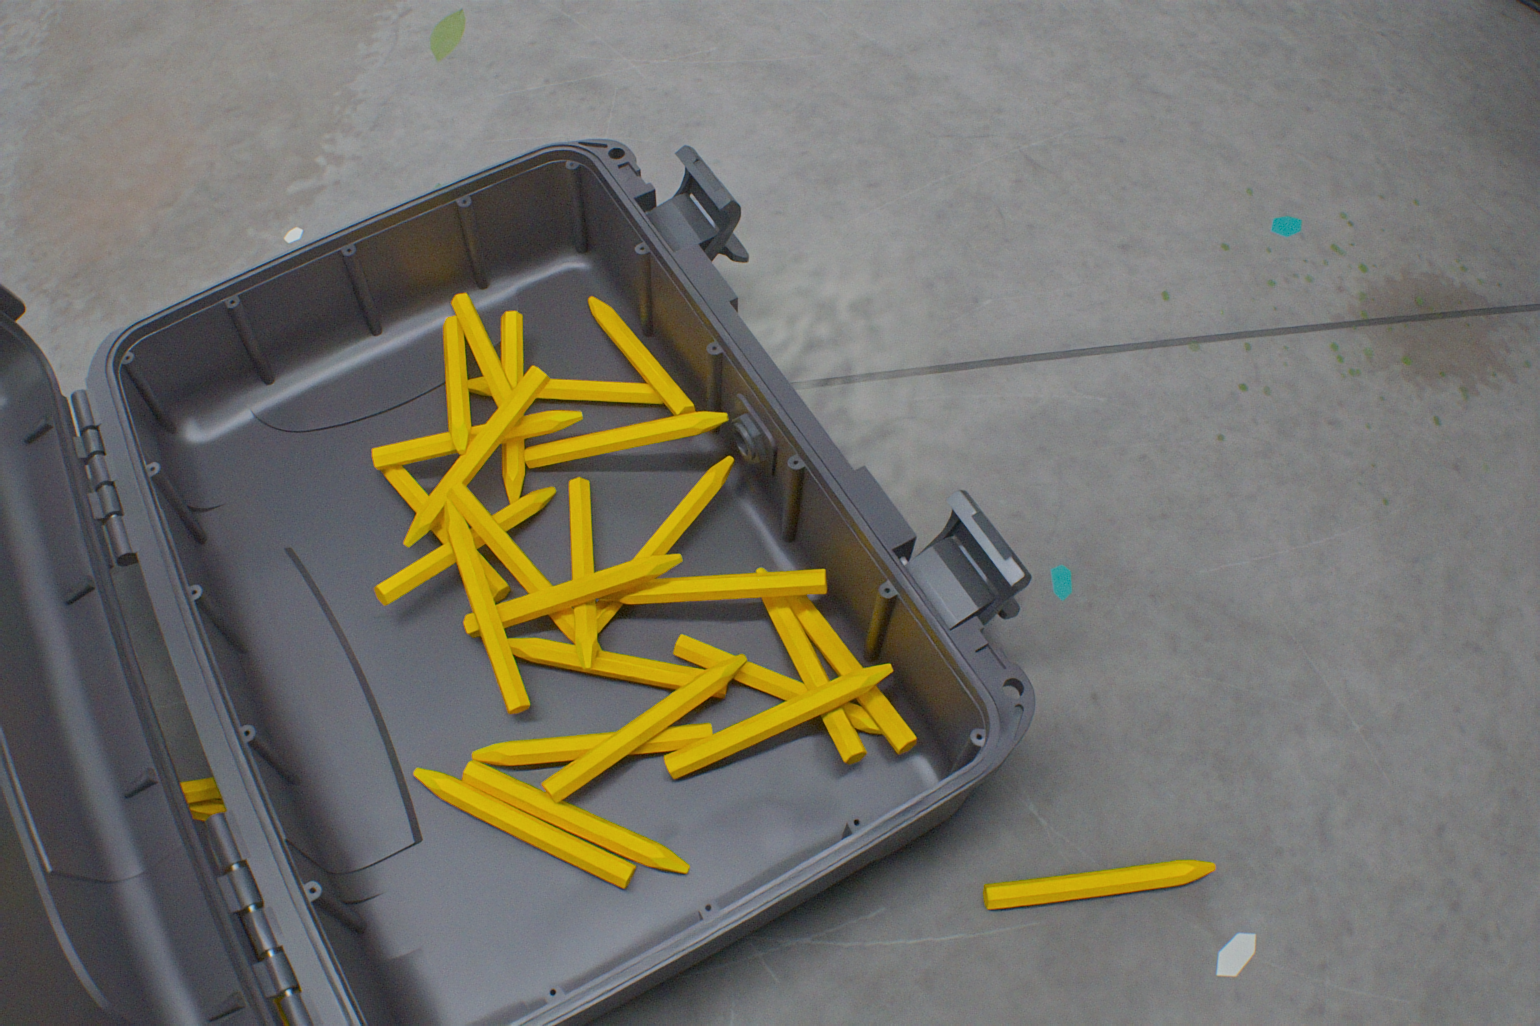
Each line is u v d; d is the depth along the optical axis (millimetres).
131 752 487
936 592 576
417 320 740
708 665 627
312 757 594
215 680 524
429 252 712
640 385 714
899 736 594
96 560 539
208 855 480
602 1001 468
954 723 574
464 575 622
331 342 720
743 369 626
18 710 464
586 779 578
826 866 493
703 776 604
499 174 697
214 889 464
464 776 584
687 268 663
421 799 591
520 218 733
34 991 373
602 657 620
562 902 567
